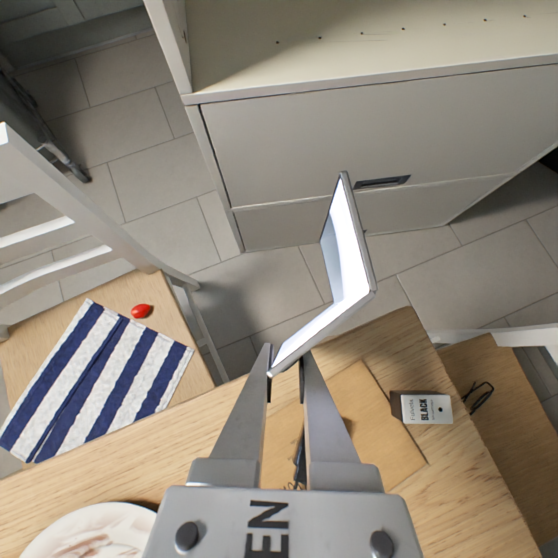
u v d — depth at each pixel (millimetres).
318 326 192
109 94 1352
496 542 305
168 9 326
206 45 439
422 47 439
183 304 1115
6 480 319
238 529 81
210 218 1201
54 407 600
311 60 433
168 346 634
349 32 446
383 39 443
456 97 498
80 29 1335
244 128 500
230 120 478
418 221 1087
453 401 338
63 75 1378
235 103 446
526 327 582
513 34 445
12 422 590
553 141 678
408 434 325
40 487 317
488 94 501
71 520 294
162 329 647
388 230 1140
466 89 483
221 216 1203
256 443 121
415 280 1138
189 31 446
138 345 634
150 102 1341
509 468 581
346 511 85
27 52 1337
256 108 461
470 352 635
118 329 642
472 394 614
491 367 627
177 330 646
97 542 297
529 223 1197
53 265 541
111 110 1330
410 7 459
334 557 76
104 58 1403
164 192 1229
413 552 77
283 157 595
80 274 1143
